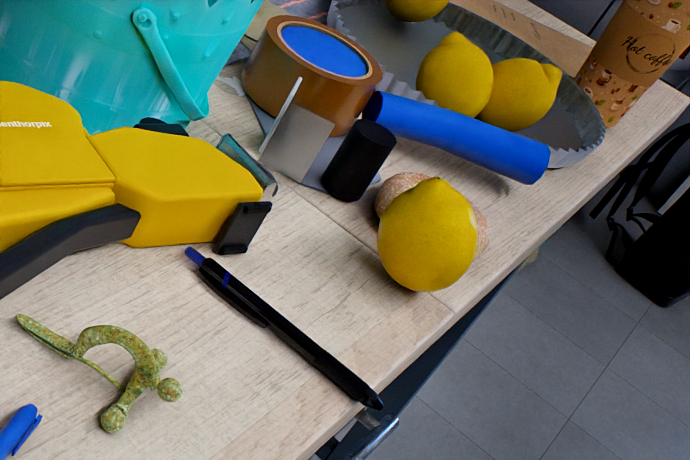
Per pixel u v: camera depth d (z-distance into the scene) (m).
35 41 0.667
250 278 0.631
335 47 0.810
